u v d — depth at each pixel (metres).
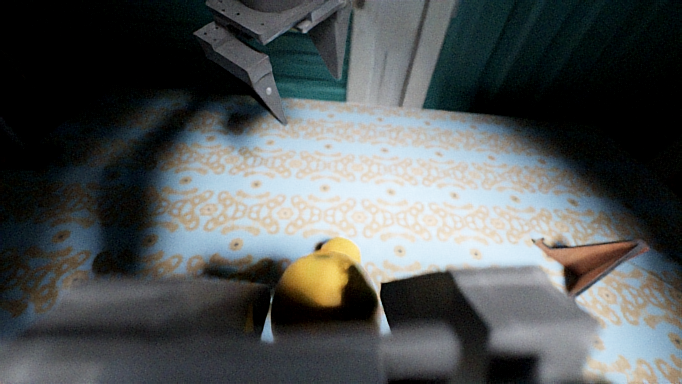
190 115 0.632
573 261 0.420
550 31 0.708
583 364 0.054
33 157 0.477
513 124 0.749
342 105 0.731
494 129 0.720
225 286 0.079
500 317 0.052
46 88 0.842
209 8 0.219
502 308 0.054
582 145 0.707
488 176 0.580
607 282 0.424
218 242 0.409
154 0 0.659
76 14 0.687
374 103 0.901
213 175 0.505
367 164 0.569
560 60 0.772
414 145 0.633
